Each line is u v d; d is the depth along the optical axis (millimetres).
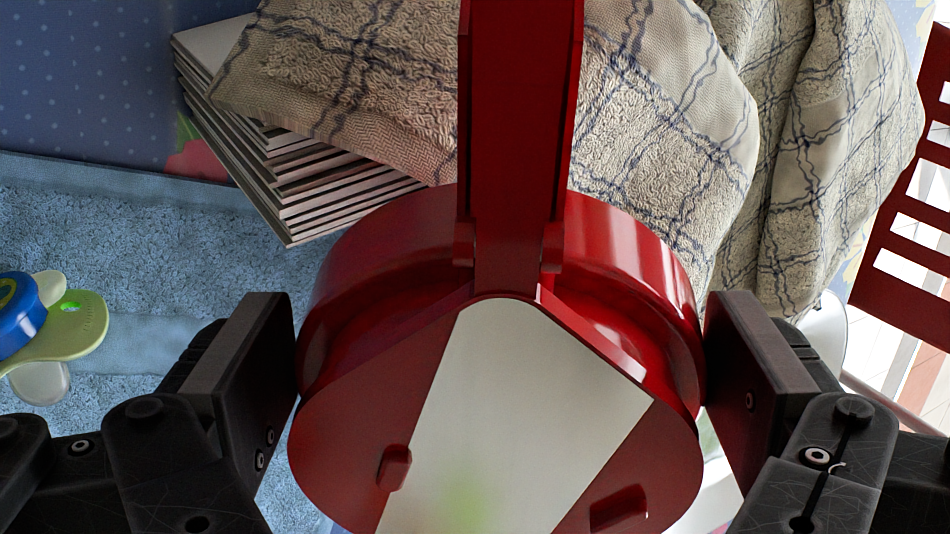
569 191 123
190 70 217
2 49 207
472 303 95
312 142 164
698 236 221
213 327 127
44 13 209
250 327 119
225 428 102
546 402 107
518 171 81
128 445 87
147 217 251
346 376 106
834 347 556
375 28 161
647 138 198
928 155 939
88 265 246
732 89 207
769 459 76
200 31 231
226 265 275
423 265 113
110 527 91
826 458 83
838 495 70
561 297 112
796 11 274
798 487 72
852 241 366
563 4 66
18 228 228
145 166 247
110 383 269
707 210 221
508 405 108
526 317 96
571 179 189
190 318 277
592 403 107
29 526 87
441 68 160
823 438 87
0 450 85
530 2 67
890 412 91
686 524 552
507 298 94
